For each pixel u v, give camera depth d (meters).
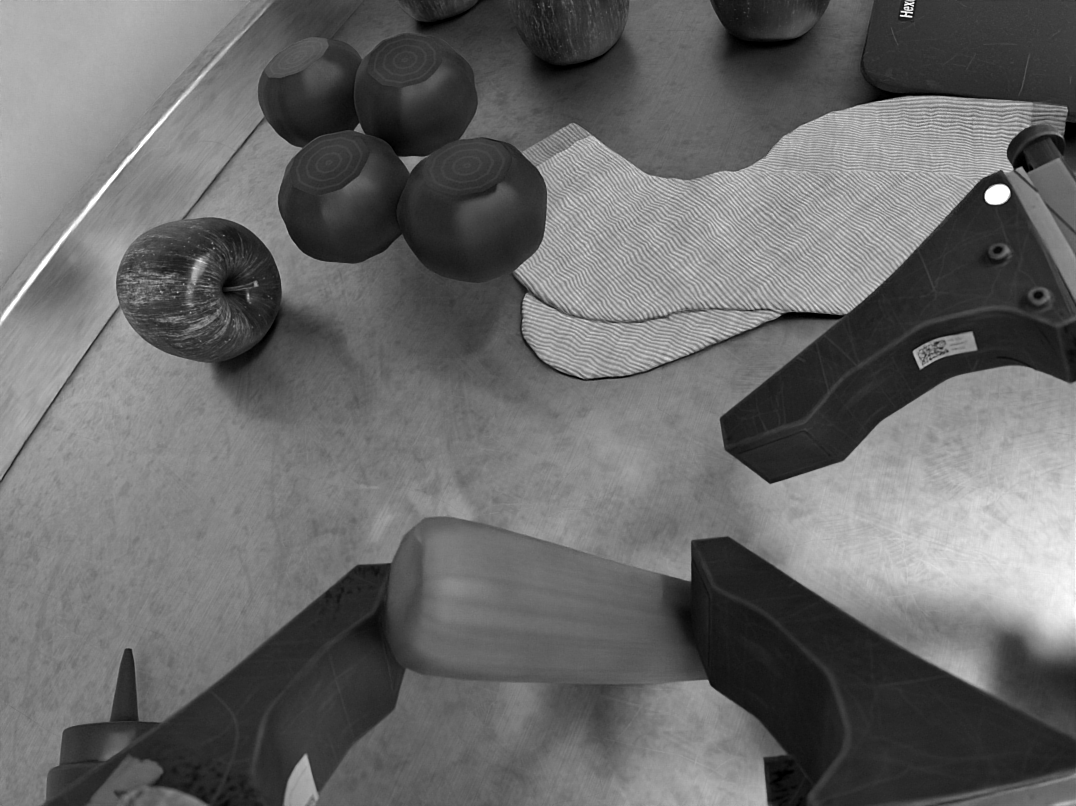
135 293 0.308
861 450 0.254
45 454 0.366
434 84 0.295
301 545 0.295
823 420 0.146
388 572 0.148
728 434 0.156
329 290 0.368
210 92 0.427
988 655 0.208
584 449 0.284
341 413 0.324
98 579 0.313
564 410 0.295
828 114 0.337
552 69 0.417
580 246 0.328
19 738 0.281
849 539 0.239
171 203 0.425
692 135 0.358
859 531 0.240
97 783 0.090
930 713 0.091
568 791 0.222
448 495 0.289
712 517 0.256
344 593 0.141
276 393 0.341
